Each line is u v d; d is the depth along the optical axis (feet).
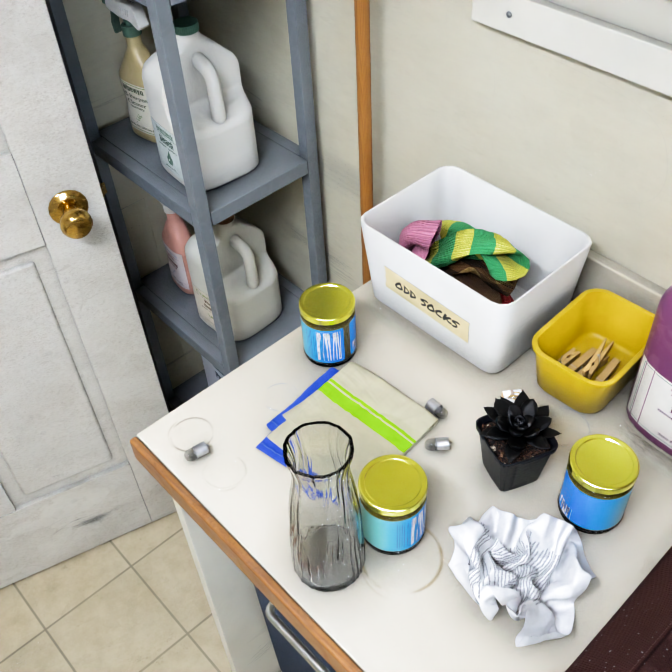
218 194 4.624
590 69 3.210
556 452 3.273
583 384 3.240
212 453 3.354
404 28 3.863
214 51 4.343
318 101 4.684
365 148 4.278
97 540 6.362
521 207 3.698
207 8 5.047
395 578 2.924
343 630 2.798
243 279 5.371
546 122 3.516
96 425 5.595
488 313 3.284
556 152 3.561
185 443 3.397
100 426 5.651
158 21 3.672
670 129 3.081
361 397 3.480
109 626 5.976
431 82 3.917
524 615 2.699
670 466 3.197
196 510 3.169
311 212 5.096
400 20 3.855
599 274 3.649
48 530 6.020
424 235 3.613
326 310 3.483
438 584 2.900
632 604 2.445
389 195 4.642
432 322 3.665
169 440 3.412
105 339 5.142
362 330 3.809
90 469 5.874
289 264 5.998
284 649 4.537
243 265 5.397
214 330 5.647
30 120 4.041
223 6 4.904
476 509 3.107
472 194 3.892
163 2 3.639
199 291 5.441
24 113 4.005
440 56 3.783
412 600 2.862
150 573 6.264
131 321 5.150
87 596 6.152
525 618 2.597
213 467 3.305
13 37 3.757
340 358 3.619
